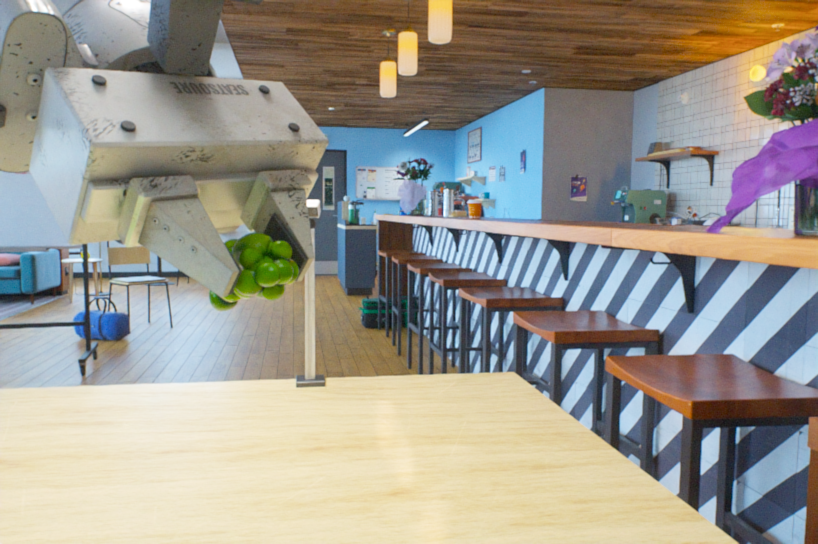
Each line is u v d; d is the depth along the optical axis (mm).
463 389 1338
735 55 5809
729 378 1536
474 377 1436
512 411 1194
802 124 1157
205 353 5119
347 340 5679
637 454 2181
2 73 289
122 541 716
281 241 298
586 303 2658
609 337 2062
